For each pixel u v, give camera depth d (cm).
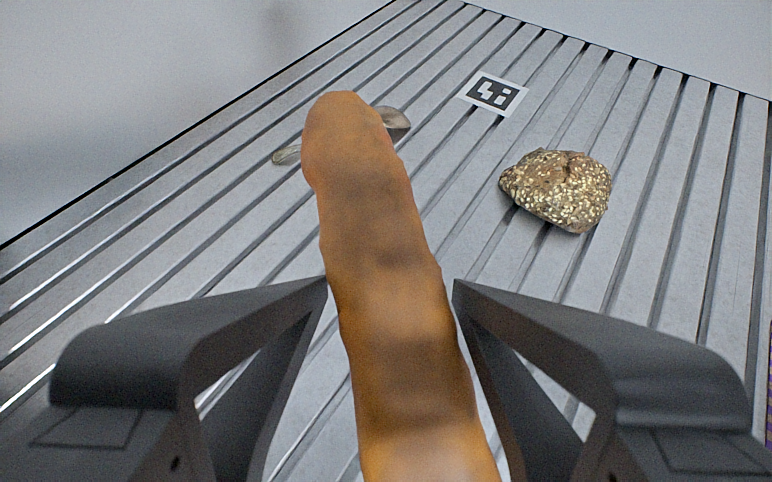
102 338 5.1
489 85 48.3
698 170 40.1
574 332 6.0
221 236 33.0
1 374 25.7
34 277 30.1
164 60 35.4
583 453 5.3
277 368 9.0
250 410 8.0
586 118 44.9
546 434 7.7
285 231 33.6
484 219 35.2
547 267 32.2
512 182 35.5
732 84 49.4
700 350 5.1
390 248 10.9
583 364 5.3
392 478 9.2
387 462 9.3
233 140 40.5
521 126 43.6
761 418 25.6
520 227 34.7
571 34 56.6
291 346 9.6
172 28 34.5
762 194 39.6
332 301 29.7
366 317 10.4
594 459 5.1
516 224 34.9
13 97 27.4
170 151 39.2
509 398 8.4
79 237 32.5
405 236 11.0
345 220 11.2
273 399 8.3
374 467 9.4
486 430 24.6
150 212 34.9
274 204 35.4
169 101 37.9
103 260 31.2
